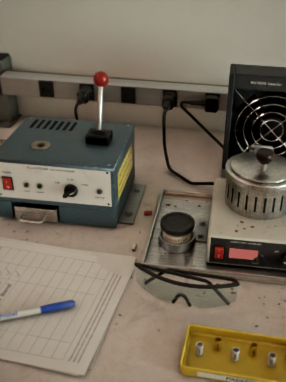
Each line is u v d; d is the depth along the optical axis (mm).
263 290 746
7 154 825
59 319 680
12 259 782
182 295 694
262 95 952
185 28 1105
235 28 1093
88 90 1074
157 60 1148
